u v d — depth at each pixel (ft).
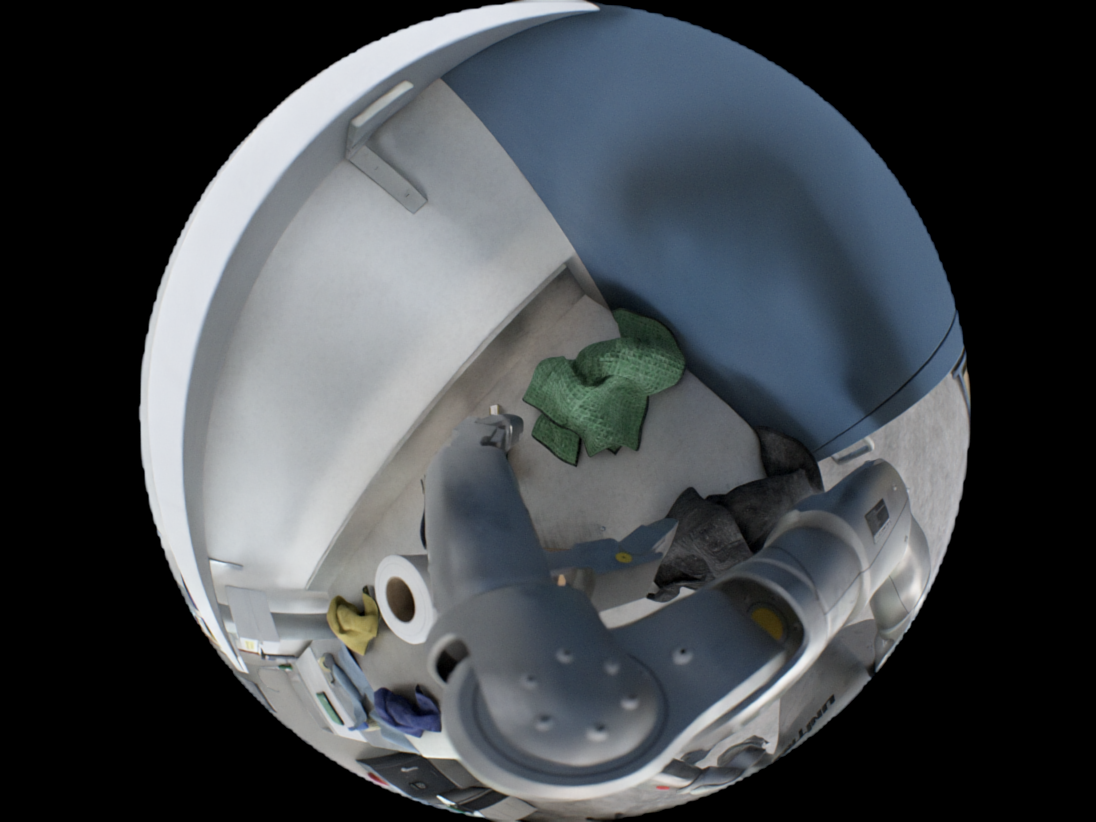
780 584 0.217
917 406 2.194
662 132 0.406
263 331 0.815
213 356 0.296
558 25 0.181
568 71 0.347
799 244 0.390
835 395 0.607
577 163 0.735
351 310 1.058
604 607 0.382
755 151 0.288
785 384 0.843
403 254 1.045
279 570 1.629
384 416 1.533
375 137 0.615
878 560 0.189
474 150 0.875
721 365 1.228
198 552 0.264
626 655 0.191
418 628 1.175
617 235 1.014
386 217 0.890
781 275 0.509
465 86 0.552
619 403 1.410
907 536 0.206
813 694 0.373
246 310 0.703
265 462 1.137
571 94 0.430
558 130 0.615
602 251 1.258
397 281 1.112
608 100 0.395
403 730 1.131
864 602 0.173
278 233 0.448
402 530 1.858
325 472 1.477
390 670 1.576
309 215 0.676
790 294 0.528
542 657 0.172
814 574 0.210
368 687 1.797
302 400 1.135
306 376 1.085
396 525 1.897
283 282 0.769
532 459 1.581
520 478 1.579
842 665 0.355
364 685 1.803
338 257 0.873
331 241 0.810
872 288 0.283
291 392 1.069
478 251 1.242
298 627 1.755
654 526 0.493
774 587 0.219
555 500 1.462
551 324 1.756
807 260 0.402
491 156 0.931
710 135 0.330
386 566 1.371
